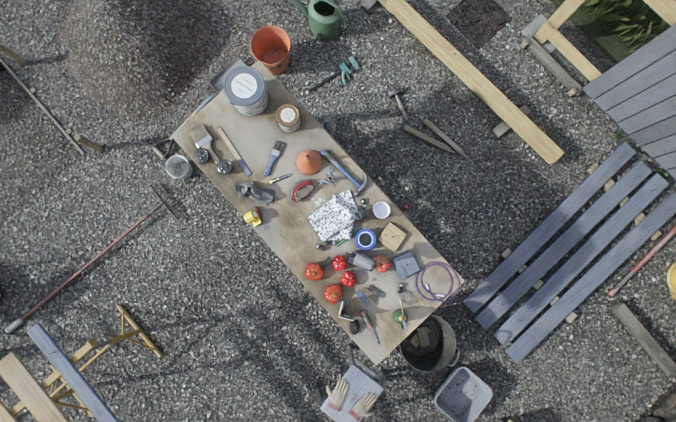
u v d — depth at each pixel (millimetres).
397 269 2300
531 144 3139
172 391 3023
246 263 3123
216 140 2402
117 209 3164
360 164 3202
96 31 2953
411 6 3342
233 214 3162
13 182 3257
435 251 2334
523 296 3095
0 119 3308
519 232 3148
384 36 3308
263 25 3322
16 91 3347
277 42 3212
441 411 3009
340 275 2320
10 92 3347
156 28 3041
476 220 3150
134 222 3154
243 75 2237
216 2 3338
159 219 3154
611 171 3130
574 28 3342
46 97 3257
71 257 3125
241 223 3154
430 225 3148
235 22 3321
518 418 3004
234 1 3344
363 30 3314
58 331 3067
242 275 3113
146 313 3074
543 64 3279
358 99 3255
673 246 3134
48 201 3170
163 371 3036
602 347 3056
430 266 2325
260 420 2999
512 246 3135
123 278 3108
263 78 2237
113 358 3043
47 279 3109
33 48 3293
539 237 3076
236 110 2421
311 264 2282
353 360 2751
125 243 3137
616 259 3059
